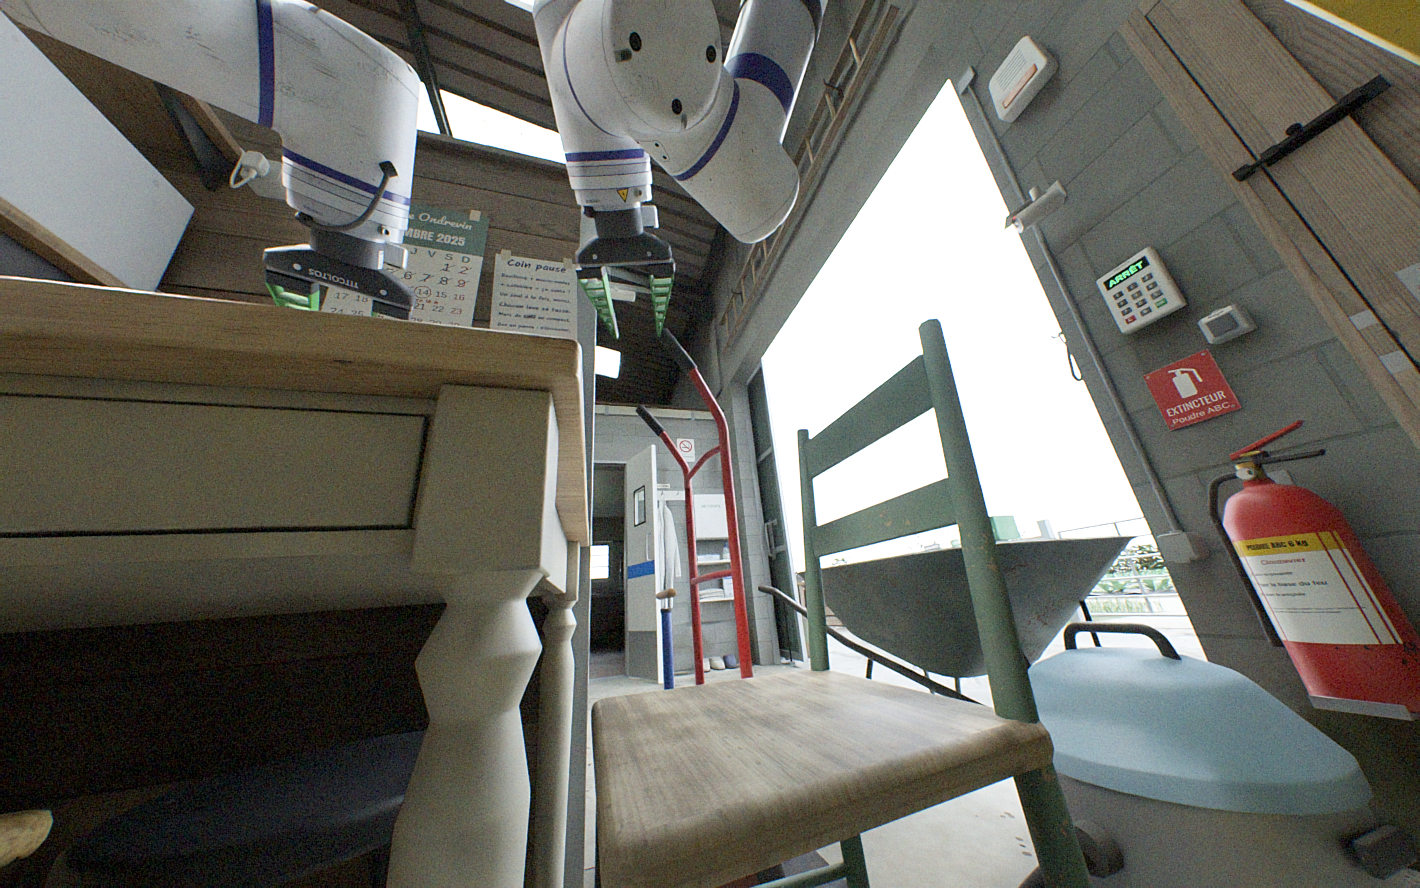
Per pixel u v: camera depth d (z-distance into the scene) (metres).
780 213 0.449
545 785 0.659
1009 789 1.133
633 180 0.455
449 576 0.212
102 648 0.623
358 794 0.336
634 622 3.535
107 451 0.199
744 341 4.127
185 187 0.895
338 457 0.227
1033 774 0.330
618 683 3.309
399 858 0.174
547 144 4.023
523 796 0.203
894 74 2.081
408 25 3.148
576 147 0.430
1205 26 1.007
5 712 0.575
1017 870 0.818
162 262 0.792
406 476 0.234
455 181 1.109
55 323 0.181
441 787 0.183
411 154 0.424
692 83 0.325
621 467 4.271
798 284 3.218
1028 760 0.318
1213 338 0.960
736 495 4.274
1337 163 0.823
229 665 0.657
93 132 0.680
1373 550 0.779
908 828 0.991
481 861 0.178
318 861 0.281
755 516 4.064
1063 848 0.313
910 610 1.092
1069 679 0.598
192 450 0.209
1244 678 0.536
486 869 0.179
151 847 0.273
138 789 0.586
